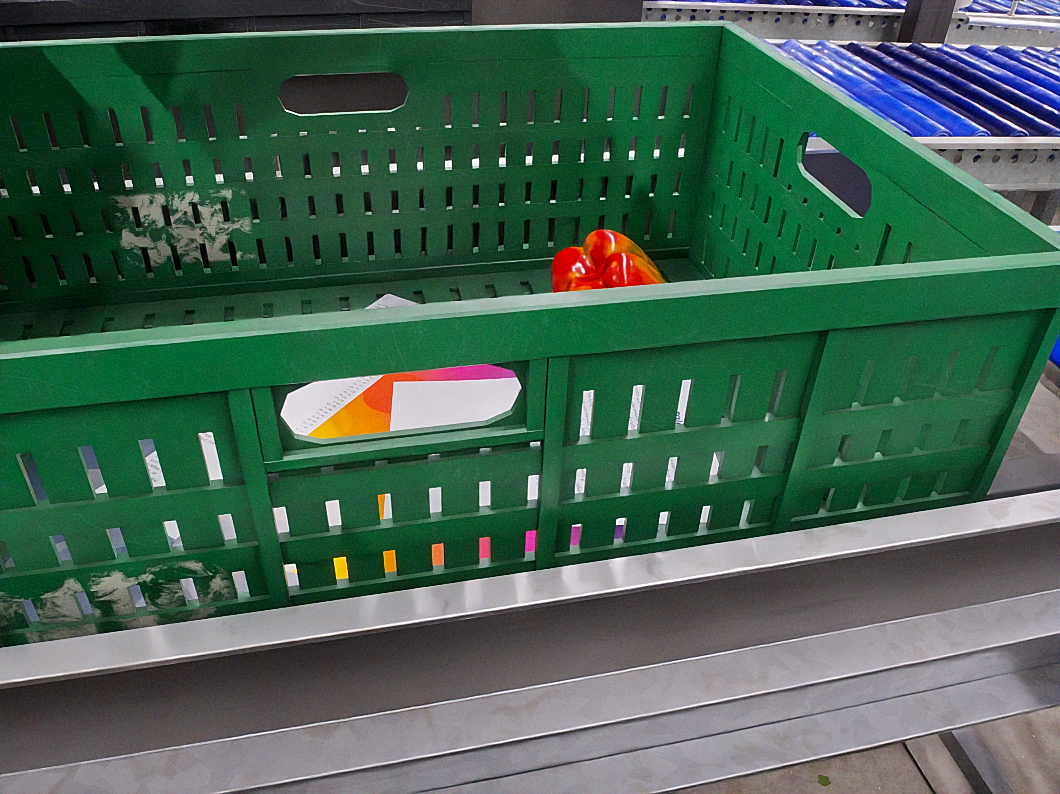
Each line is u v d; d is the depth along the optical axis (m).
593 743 0.469
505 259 0.757
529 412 0.359
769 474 0.419
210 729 0.391
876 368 0.396
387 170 0.688
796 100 0.588
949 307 0.374
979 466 0.453
